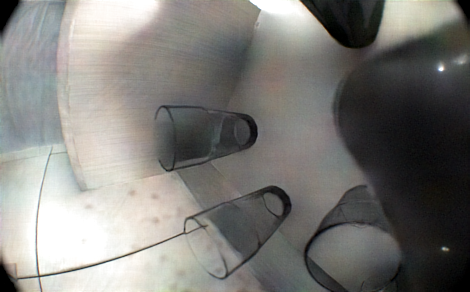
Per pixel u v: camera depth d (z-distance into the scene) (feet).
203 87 0.703
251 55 0.718
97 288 0.260
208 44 0.585
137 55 0.427
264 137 0.736
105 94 0.417
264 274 0.517
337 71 0.461
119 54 0.380
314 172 0.582
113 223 0.512
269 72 0.665
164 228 0.611
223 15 0.535
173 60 0.532
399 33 0.257
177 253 0.534
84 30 0.245
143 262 0.440
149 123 0.613
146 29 0.391
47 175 0.459
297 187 0.643
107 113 0.457
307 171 0.604
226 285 0.477
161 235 0.576
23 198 0.264
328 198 0.546
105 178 0.568
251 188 0.835
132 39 0.380
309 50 0.517
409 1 0.168
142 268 0.418
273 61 0.640
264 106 0.713
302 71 0.557
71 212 0.425
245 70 0.759
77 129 0.388
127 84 0.460
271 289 0.466
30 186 0.336
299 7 0.490
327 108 0.515
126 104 0.497
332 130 0.514
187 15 0.449
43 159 0.500
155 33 0.421
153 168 0.753
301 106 0.588
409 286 0.229
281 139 0.674
